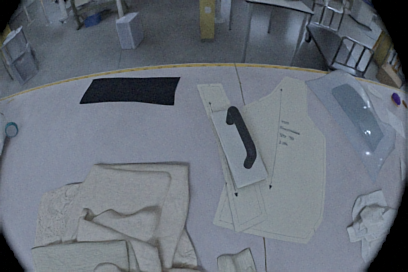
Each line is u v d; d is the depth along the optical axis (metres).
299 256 0.330
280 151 0.474
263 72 0.636
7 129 0.513
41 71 2.286
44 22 3.902
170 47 2.250
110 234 0.337
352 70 1.653
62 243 0.327
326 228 0.356
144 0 3.363
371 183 0.396
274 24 2.650
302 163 0.452
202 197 0.422
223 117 0.509
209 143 0.494
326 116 0.533
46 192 0.410
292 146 0.480
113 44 2.402
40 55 2.614
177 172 0.435
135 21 2.088
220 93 0.579
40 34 3.322
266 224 0.380
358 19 3.494
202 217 0.398
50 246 0.310
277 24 2.659
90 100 0.580
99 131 0.522
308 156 0.462
